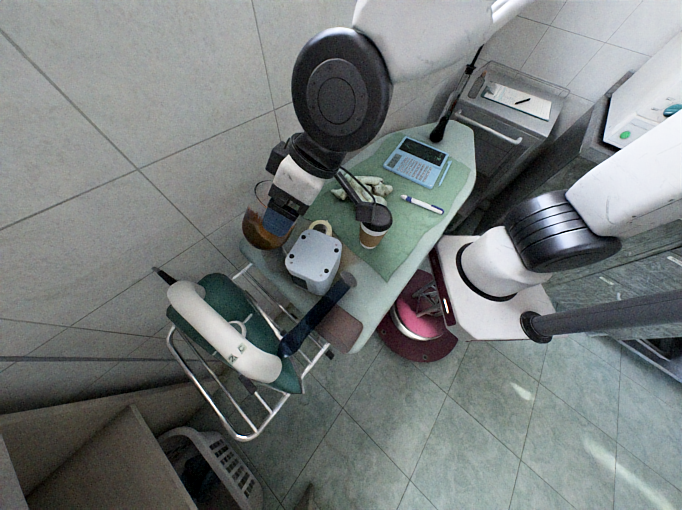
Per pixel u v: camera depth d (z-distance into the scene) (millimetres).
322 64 159
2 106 187
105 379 478
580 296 1124
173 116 286
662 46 843
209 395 342
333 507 838
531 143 892
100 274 335
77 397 447
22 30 174
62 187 246
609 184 351
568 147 935
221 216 455
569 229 408
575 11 919
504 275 534
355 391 1042
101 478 449
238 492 658
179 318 333
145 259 379
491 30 135
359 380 1067
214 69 290
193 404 861
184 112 293
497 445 987
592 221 384
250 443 910
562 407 1092
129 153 274
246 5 276
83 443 469
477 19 132
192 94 288
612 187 347
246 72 324
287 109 422
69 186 250
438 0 130
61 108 212
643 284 909
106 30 205
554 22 971
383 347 1157
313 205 532
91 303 352
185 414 858
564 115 1136
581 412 1089
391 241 498
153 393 572
